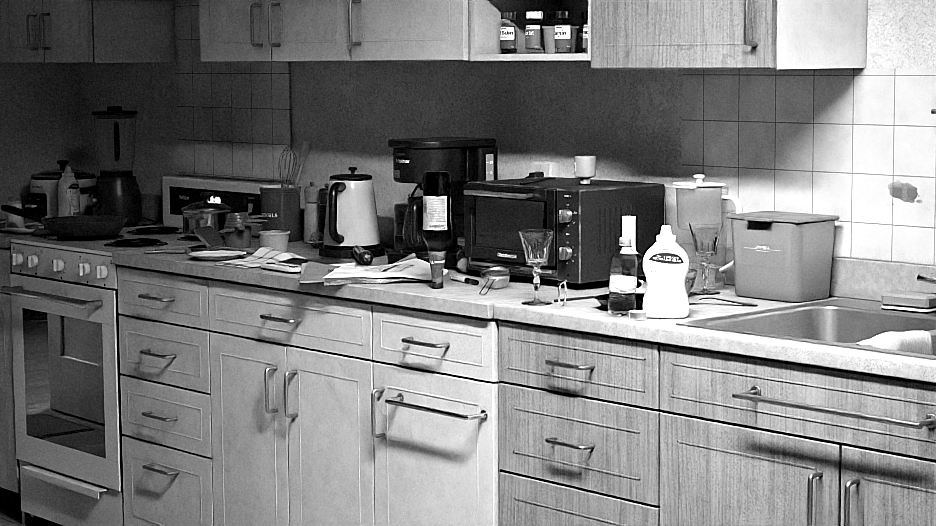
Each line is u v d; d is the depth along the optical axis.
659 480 3.788
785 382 3.517
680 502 3.741
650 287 3.829
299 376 4.651
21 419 5.735
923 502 3.306
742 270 4.151
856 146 4.095
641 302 3.912
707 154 4.416
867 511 3.399
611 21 4.176
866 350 3.400
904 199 4.011
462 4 4.536
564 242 4.309
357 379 4.477
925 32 3.950
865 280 4.089
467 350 4.171
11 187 6.404
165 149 6.175
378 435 4.400
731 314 3.890
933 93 3.938
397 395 4.363
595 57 4.222
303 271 4.651
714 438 3.660
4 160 6.378
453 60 4.606
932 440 3.281
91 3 5.851
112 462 5.348
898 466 3.340
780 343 3.509
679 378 3.717
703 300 4.115
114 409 5.318
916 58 3.972
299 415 4.662
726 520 3.653
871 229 4.082
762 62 3.866
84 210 6.231
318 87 5.532
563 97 4.771
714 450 3.663
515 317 4.045
